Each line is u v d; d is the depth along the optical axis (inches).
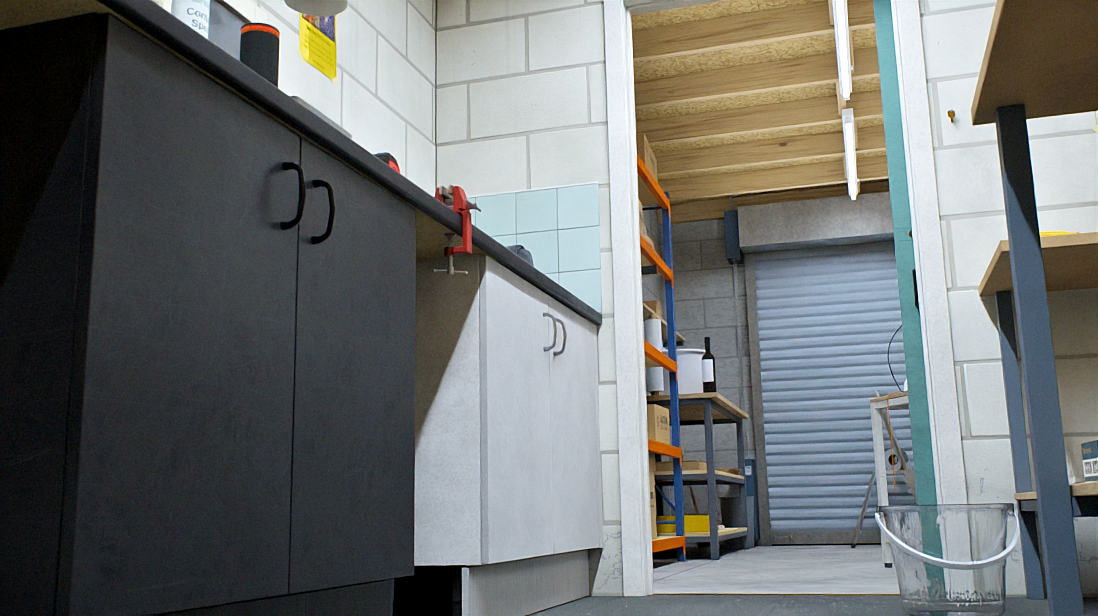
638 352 135.57
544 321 113.96
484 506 93.21
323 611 68.10
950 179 126.59
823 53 210.43
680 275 308.79
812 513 283.69
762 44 205.76
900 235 132.45
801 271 296.50
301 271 64.91
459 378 96.10
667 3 143.99
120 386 48.34
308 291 65.54
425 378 97.11
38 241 48.27
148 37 52.61
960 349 122.68
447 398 96.09
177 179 53.64
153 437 50.29
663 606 113.91
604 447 133.19
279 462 60.81
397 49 138.28
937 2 130.95
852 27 186.61
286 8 111.04
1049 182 123.19
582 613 107.99
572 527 118.21
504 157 144.85
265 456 59.45
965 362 122.35
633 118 142.16
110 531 46.97
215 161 56.99
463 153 146.84
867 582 143.15
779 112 235.18
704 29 194.35
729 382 298.80
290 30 111.48
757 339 295.96
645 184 211.41
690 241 309.86
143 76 51.67
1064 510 58.89
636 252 138.51
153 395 50.53
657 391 226.64
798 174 278.50
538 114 144.49
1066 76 59.70
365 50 128.73
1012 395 117.35
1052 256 103.42
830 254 295.42
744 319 300.82
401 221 79.88
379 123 131.01
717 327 302.78
